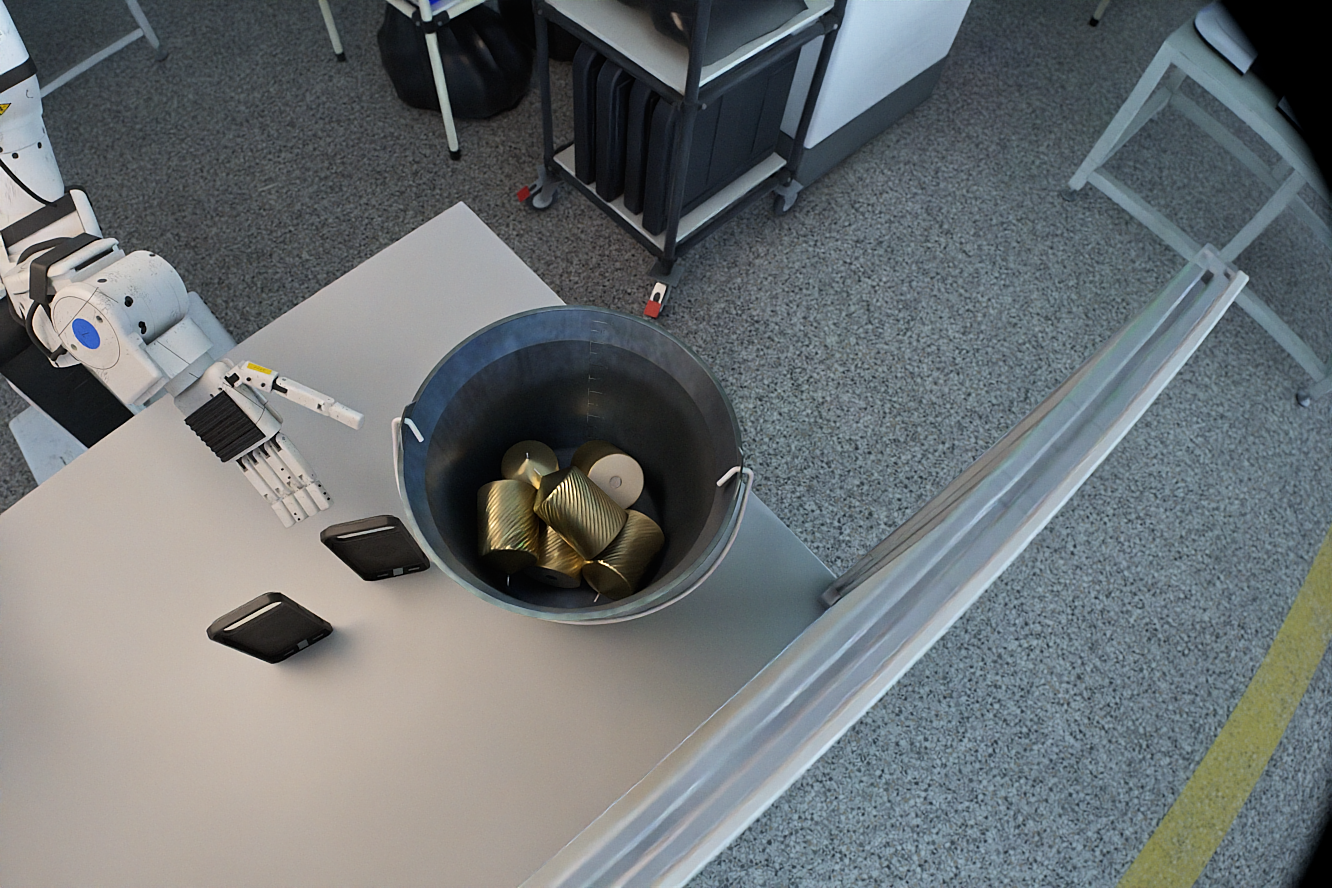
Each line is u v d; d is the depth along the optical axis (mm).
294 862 751
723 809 221
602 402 826
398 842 757
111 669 832
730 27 1371
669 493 840
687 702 804
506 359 747
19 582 875
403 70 2173
